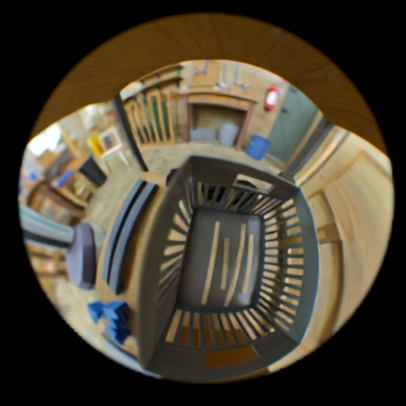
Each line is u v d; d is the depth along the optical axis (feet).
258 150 2.886
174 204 0.326
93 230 0.604
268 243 0.801
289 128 2.130
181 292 0.446
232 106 1.791
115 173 2.314
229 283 0.535
